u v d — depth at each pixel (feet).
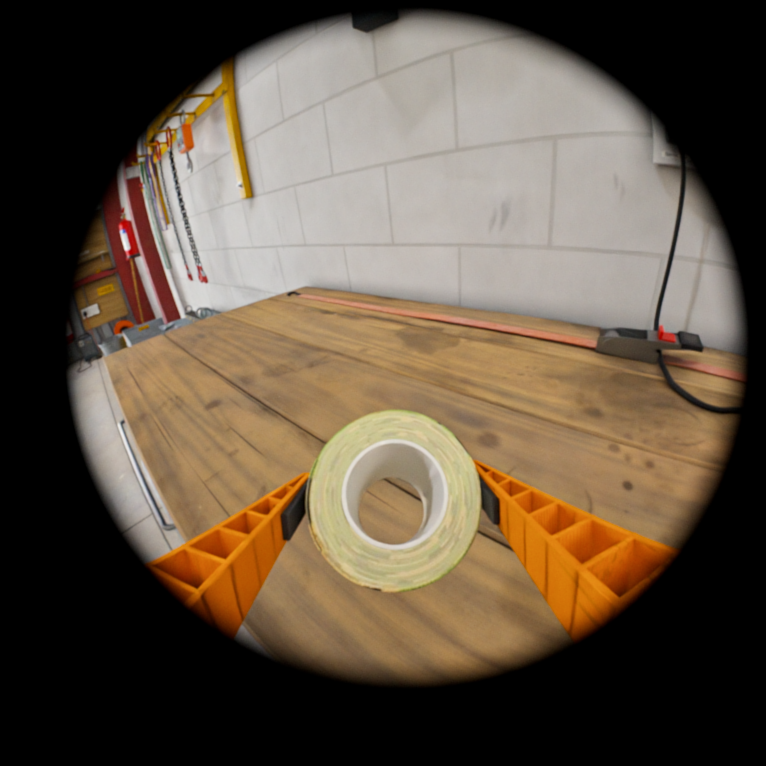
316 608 0.585
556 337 1.667
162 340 2.263
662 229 1.438
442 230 2.264
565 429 1.033
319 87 2.364
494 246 2.073
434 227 2.294
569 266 1.828
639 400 1.119
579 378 1.313
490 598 0.582
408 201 2.337
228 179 3.828
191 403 1.380
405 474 0.401
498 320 2.024
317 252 3.269
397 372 1.515
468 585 0.614
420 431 0.308
